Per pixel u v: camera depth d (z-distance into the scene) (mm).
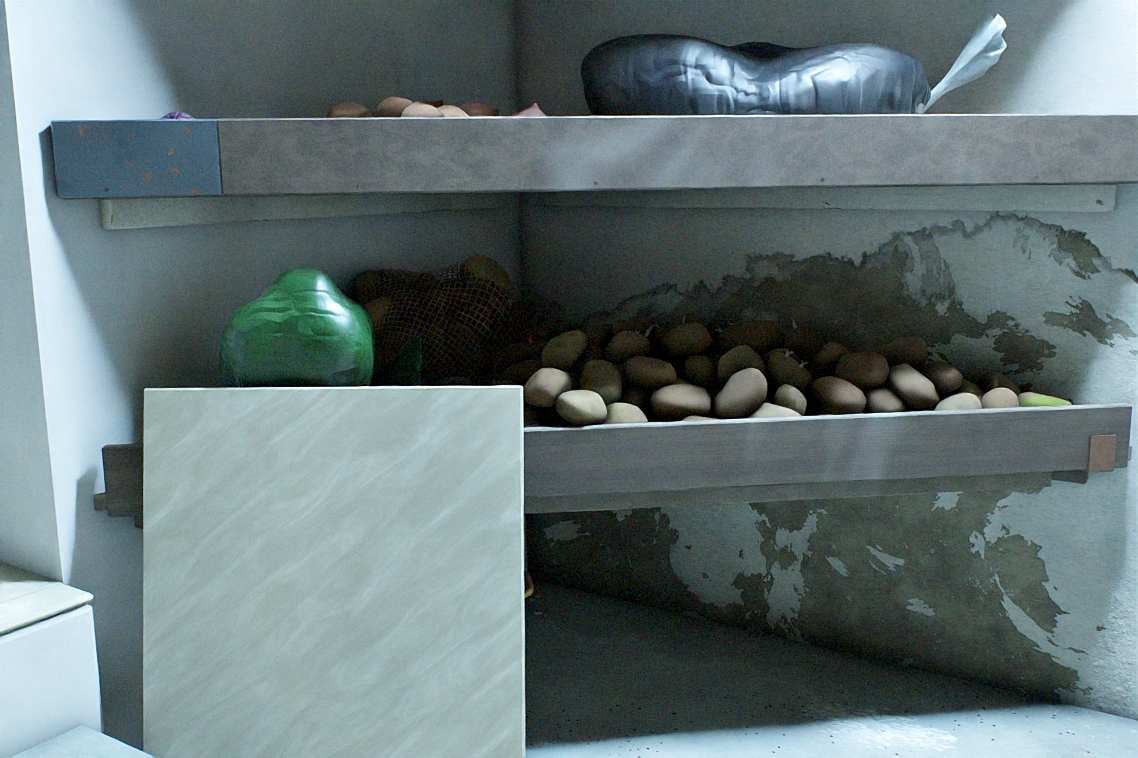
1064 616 1743
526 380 1705
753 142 1471
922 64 1730
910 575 1873
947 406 1604
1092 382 1666
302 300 1418
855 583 1931
